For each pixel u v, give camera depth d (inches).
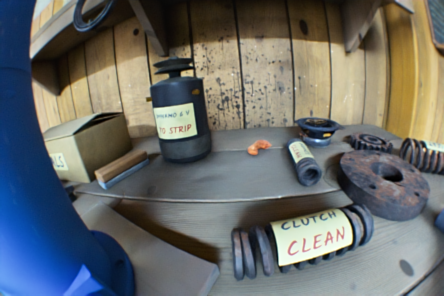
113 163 10.36
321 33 14.64
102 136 11.83
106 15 7.27
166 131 10.91
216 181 9.61
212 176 10.17
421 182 4.37
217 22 15.46
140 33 16.11
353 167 7.31
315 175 8.04
